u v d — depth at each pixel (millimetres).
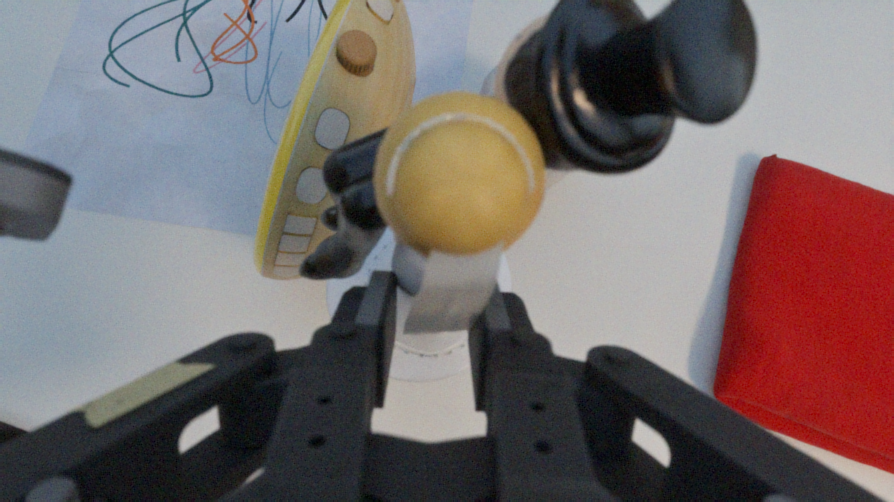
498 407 77
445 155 64
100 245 346
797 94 411
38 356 325
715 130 397
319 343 102
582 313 353
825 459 336
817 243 357
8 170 61
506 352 102
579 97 74
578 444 70
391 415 328
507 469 64
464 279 80
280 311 341
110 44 386
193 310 338
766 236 357
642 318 354
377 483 69
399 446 78
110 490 73
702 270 366
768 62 417
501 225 67
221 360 94
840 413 321
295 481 57
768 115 404
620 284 360
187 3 399
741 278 352
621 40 71
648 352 348
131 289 339
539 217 370
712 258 369
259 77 386
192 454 98
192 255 347
